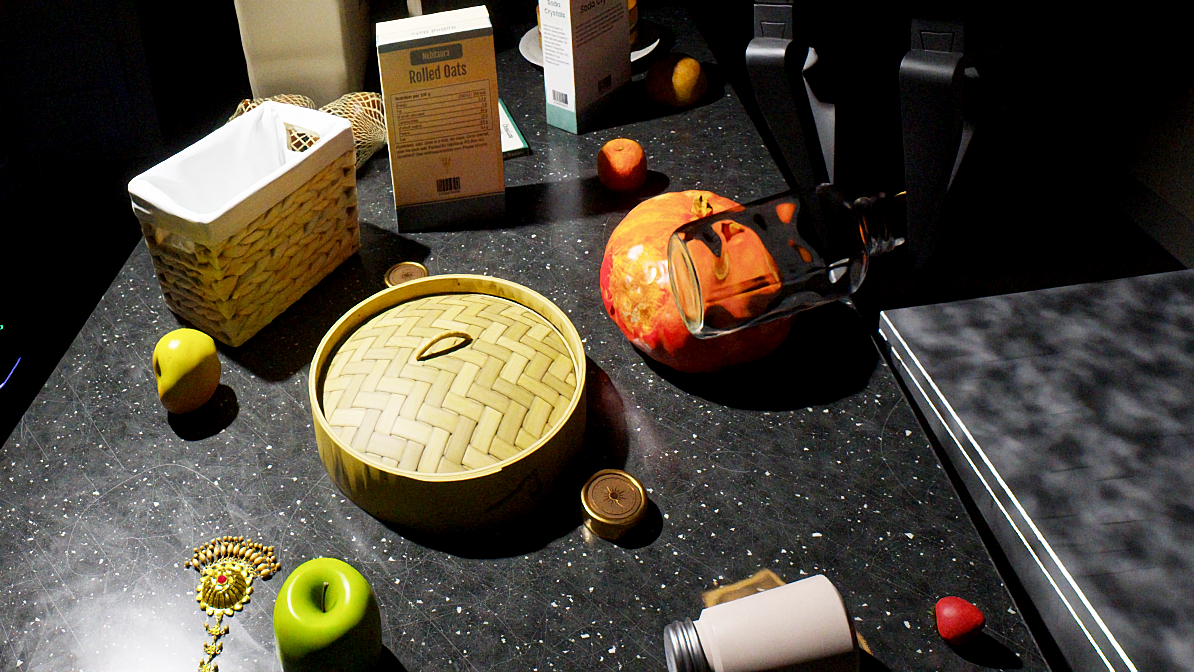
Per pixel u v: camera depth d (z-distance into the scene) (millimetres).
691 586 492
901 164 2262
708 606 475
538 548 557
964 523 457
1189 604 351
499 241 924
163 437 769
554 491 599
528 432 610
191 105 4268
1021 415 494
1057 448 462
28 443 798
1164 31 1531
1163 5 1529
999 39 241
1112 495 420
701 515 537
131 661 554
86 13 3226
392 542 600
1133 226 1714
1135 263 1615
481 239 938
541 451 584
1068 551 404
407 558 583
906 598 431
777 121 308
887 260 1931
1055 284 1656
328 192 936
